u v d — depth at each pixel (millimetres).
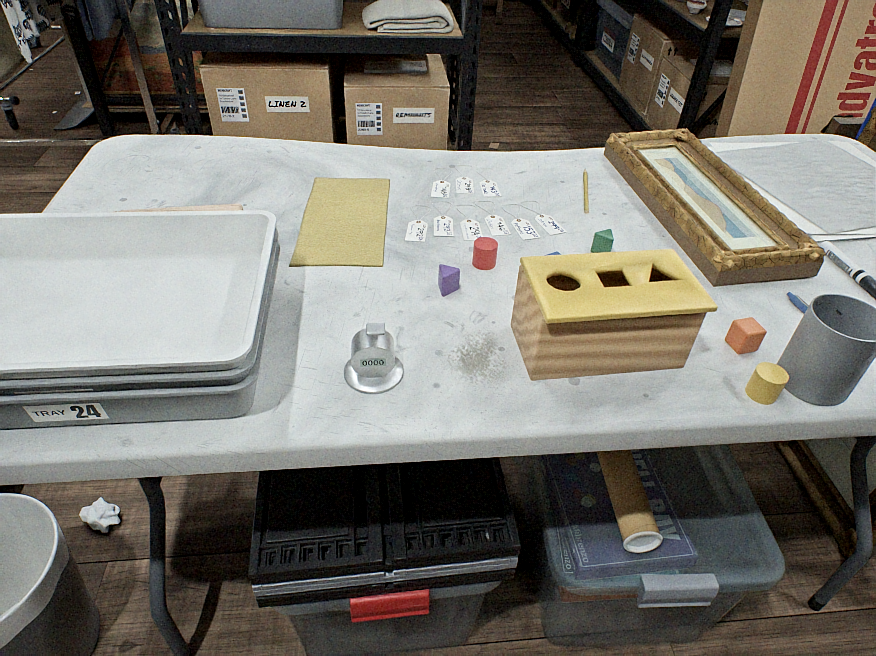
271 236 723
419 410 658
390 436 631
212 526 1349
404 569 886
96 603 1212
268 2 2100
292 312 773
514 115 3207
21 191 2404
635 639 1203
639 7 3413
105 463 602
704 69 2397
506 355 730
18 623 924
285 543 872
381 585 904
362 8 2424
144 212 752
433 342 741
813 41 2222
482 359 722
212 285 738
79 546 1300
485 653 1172
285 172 1057
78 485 1413
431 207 987
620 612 1243
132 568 1269
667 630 1219
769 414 676
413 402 666
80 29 2570
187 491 1413
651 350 696
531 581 1285
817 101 2341
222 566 1281
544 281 670
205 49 2113
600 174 1102
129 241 762
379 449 631
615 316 634
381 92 2304
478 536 916
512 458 1524
